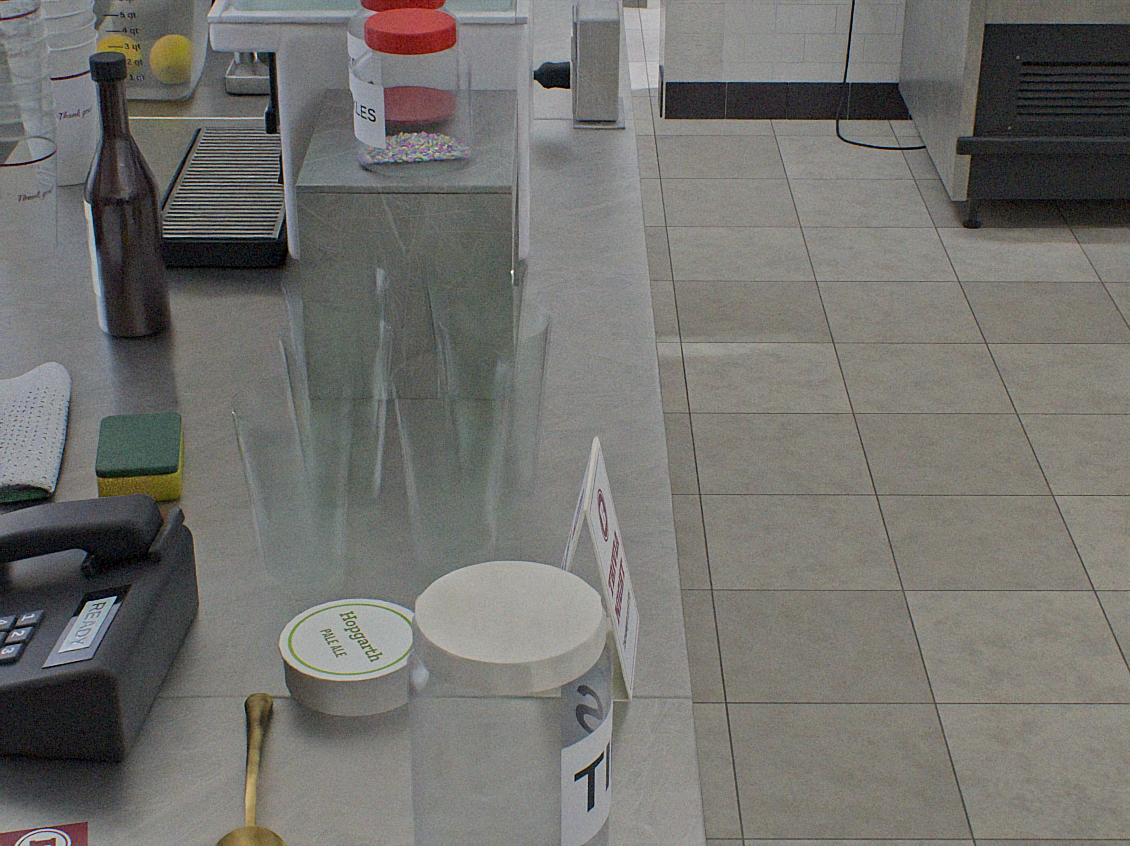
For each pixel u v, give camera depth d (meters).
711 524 3.366
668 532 1.553
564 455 1.662
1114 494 3.462
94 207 1.802
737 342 3.996
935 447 3.610
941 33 4.548
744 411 3.732
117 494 1.582
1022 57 4.295
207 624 1.436
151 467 1.576
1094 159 4.404
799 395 3.791
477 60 1.887
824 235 4.492
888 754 2.809
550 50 2.649
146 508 1.391
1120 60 4.299
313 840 1.226
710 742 2.832
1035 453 3.592
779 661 3.010
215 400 1.748
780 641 3.057
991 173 4.419
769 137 5.064
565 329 1.880
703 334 4.029
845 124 5.154
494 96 1.859
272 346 1.845
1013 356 3.945
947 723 2.874
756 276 4.287
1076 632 3.083
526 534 1.549
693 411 3.731
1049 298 4.193
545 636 1.122
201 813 1.249
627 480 1.625
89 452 1.663
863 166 4.883
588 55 2.348
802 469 3.536
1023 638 3.068
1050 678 2.974
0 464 1.602
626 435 1.694
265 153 2.209
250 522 1.563
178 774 1.283
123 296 1.836
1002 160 4.405
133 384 1.774
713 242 4.453
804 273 4.303
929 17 4.695
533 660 1.101
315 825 1.239
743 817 2.685
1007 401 3.773
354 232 1.677
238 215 2.044
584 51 2.346
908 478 3.509
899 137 5.068
